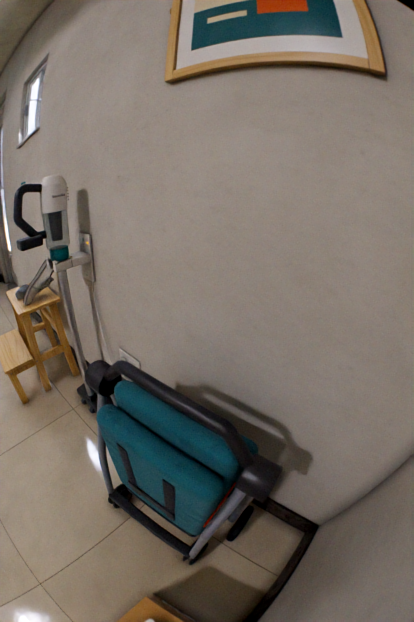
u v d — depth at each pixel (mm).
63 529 647
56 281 1150
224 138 354
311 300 400
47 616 336
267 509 754
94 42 333
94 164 603
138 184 535
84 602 429
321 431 490
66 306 839
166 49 281
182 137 402
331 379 430
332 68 163
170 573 569
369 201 261
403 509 252
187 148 410
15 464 823
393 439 367
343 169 262
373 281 311
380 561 203
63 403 1150
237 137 339
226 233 453
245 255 449
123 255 692
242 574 563
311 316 412
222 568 587
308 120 250
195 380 715
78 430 1030
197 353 659
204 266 524
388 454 383
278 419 564
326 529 537
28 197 1048
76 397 1194
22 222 577
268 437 613
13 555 497
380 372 354
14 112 848
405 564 142
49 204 601
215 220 455
